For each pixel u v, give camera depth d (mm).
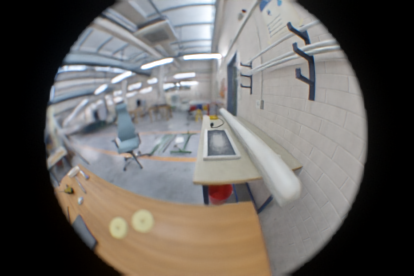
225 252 97
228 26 1148
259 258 60
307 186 261
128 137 1482
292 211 301
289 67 341
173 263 63
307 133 313
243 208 207
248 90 1065
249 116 1126
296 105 378
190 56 2943
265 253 67
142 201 213
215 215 197
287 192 165
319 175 201
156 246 96
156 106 4555
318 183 194
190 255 90
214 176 351
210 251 102
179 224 168
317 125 241
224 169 386
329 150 165
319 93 193
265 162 298
